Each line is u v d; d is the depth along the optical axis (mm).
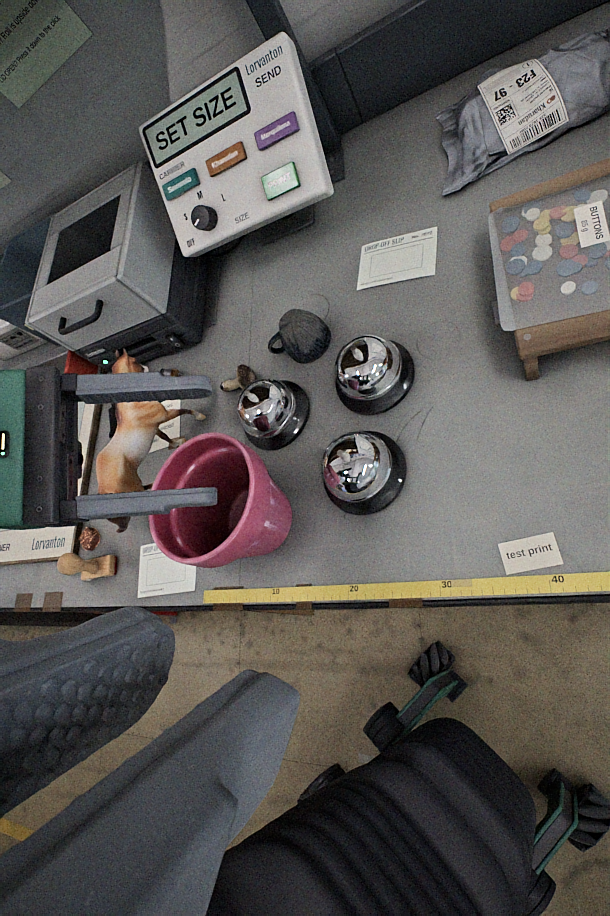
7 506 302
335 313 630
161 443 719
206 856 51
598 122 525
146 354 749
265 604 551
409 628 1277
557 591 409
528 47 607
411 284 584
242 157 567
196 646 1597
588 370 452
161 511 323
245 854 449
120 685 89
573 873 961
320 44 649
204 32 636
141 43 649
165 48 654
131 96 716
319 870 439
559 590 408
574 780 1007
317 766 1283
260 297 711
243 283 741
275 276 709
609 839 950
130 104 727
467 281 547
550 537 424
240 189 590
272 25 573
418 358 548
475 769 691
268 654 1458
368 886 454
